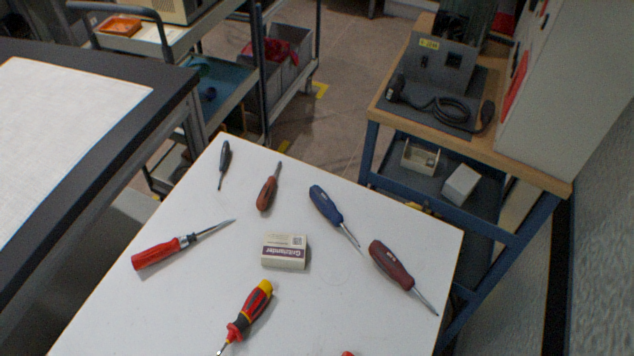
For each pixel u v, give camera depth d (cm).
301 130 189.7
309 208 62.5
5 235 59.9
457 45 56.3
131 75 82.5
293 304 53.5
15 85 91.1
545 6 43.3
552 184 50.1
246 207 64.3
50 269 62.4
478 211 92.7
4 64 101.0
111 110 75.3
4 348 115.2
